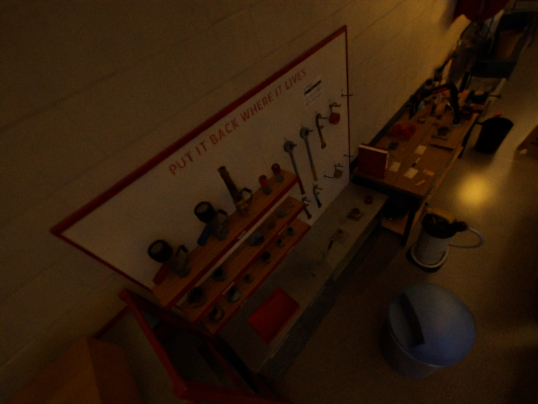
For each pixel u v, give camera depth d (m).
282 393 2.114
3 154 0.679
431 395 1.883
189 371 1.282
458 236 2.638
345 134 2.006
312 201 2.050
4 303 0.815
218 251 1.249
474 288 2.282
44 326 0.934
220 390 0.991
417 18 2.167
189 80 0.959
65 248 0.878
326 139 1.824
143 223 1.034
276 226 1.597
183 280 1.185
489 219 2.678
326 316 2.437
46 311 0.917
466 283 2.325
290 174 1.501
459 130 2.416
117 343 1.055
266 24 1.105
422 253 2.407
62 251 0.875
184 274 1.178
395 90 2.445
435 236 2.113
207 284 1.438
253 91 1.167
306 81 1.415
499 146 3.216
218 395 0.963
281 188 1.440
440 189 3.084
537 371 1.833
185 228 1.206
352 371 2.096
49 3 0.632
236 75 1.101
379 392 1.966
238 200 1.261
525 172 2.951
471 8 2.682
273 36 1.157
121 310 1.153
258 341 1.690
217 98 1.077
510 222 2.602
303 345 2.186
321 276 1.887
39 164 0.739
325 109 1.663
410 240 2.741
